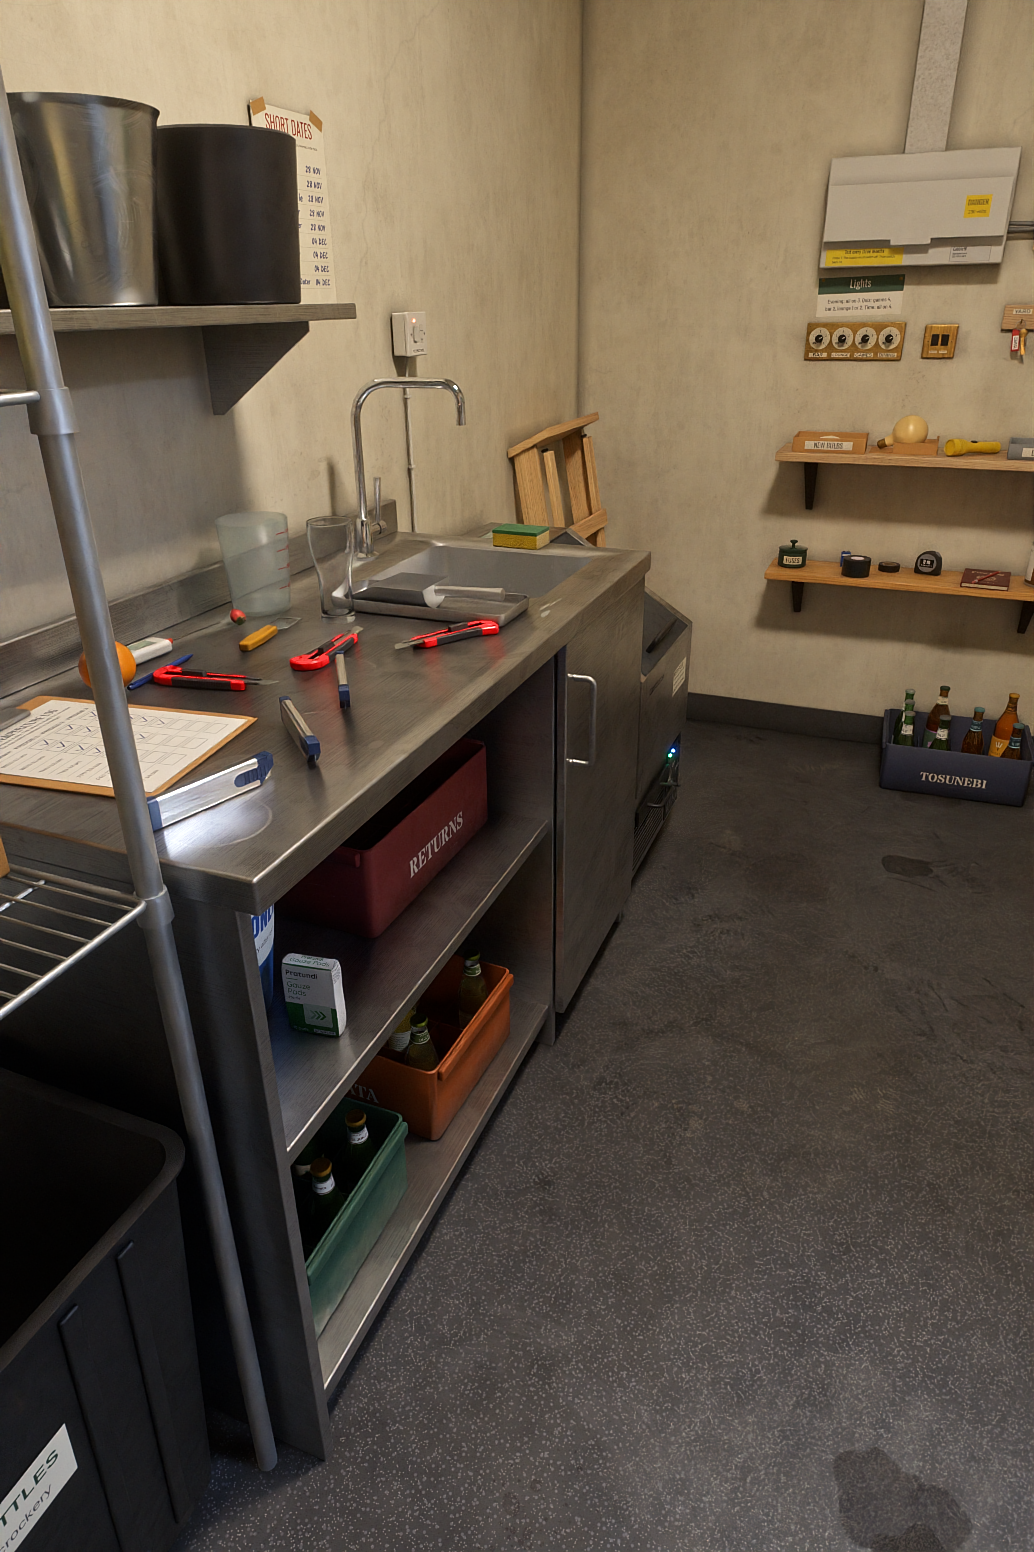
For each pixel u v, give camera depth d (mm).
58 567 1362
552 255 2810
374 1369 1380
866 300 2763
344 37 1769
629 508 3270
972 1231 1568
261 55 1578
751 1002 2085
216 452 1625
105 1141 1026
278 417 1762
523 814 1766
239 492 1695
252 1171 1063
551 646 1503
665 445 3141
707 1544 1180
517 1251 1548
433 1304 1468
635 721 2106
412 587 1664
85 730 1168
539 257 2727
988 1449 1272
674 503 3206
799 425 2964
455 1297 1478
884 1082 1867
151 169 1131
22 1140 1090
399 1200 1509
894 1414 1314
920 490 2908
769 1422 1307
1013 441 2727
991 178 2448
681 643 2453
